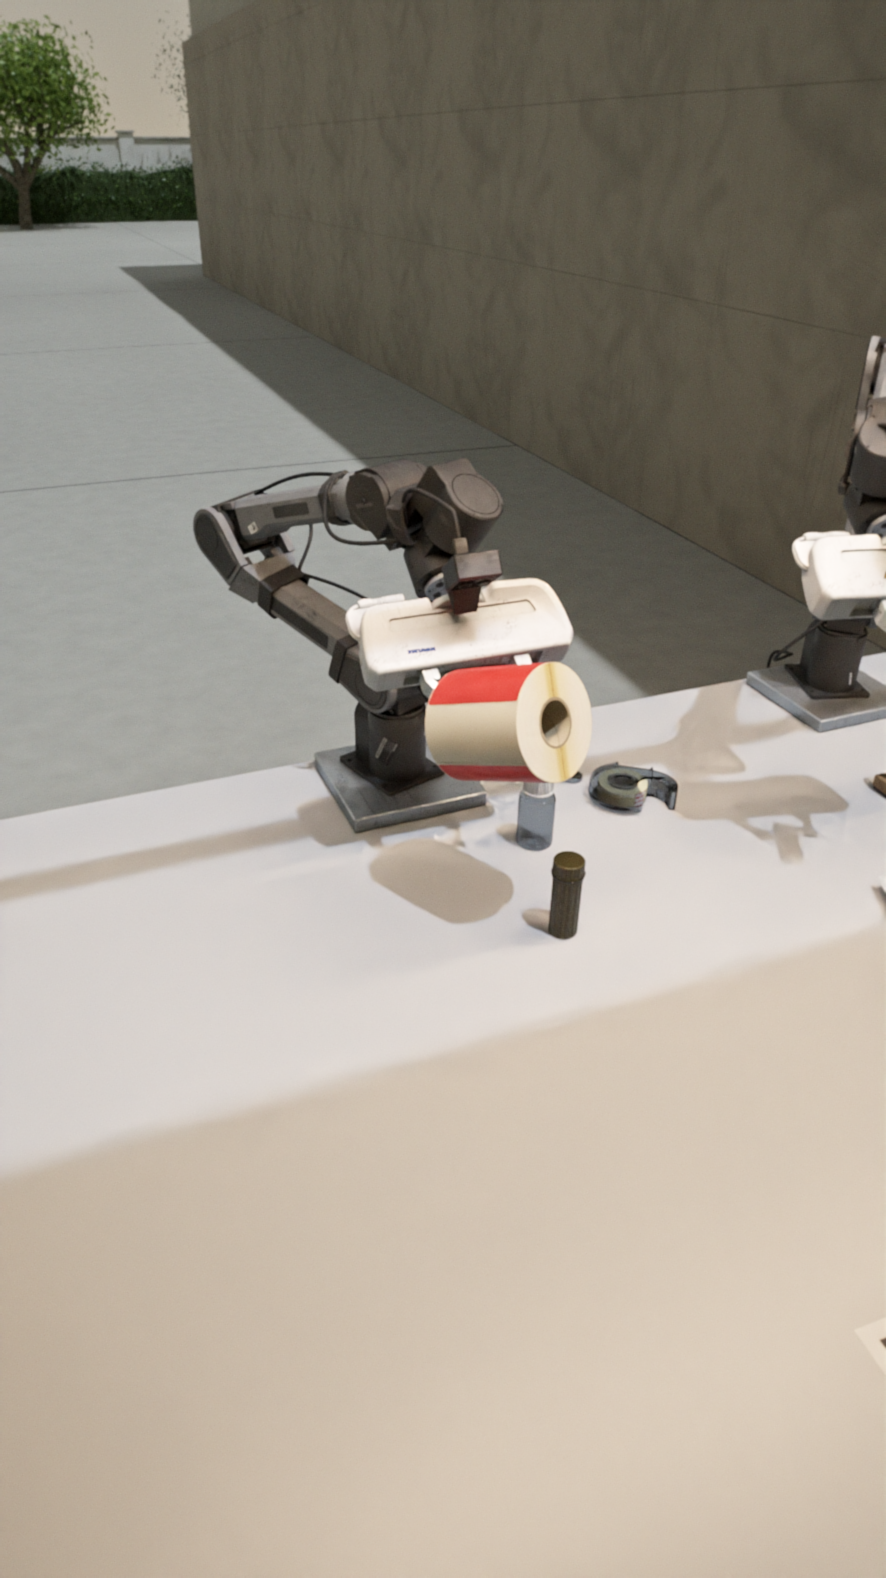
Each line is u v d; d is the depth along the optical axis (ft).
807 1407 1.946
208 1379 1.984
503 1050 2.734
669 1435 1.902
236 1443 1.883
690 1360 2.025
